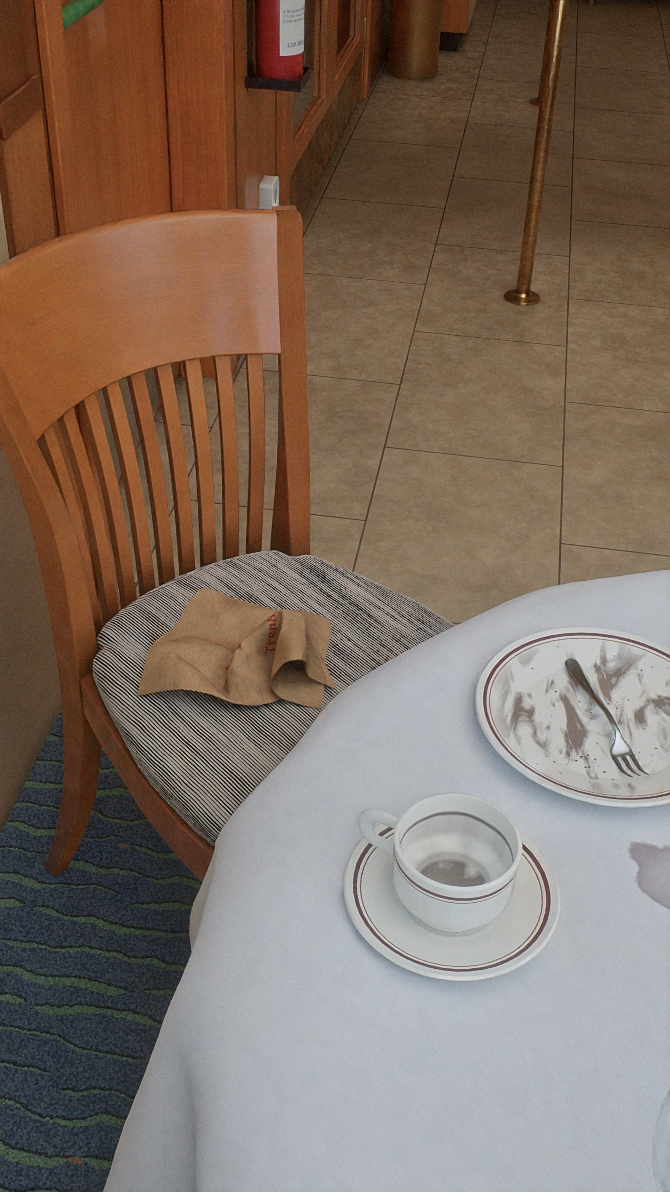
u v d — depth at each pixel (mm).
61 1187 1463
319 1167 706
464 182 4179
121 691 1433
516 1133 743
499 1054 784
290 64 2827
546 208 4013
